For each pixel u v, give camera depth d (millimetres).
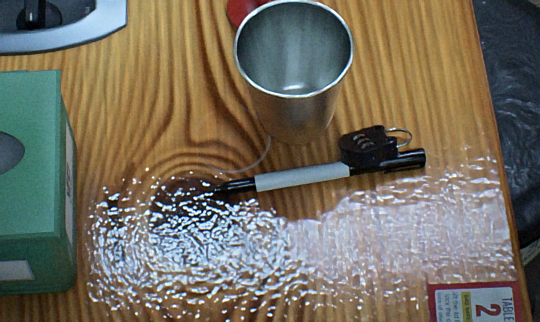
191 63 1019
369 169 946
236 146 973
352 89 997
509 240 915
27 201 849
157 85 1009
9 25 1106
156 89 1007
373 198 942
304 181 944
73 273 899
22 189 855
